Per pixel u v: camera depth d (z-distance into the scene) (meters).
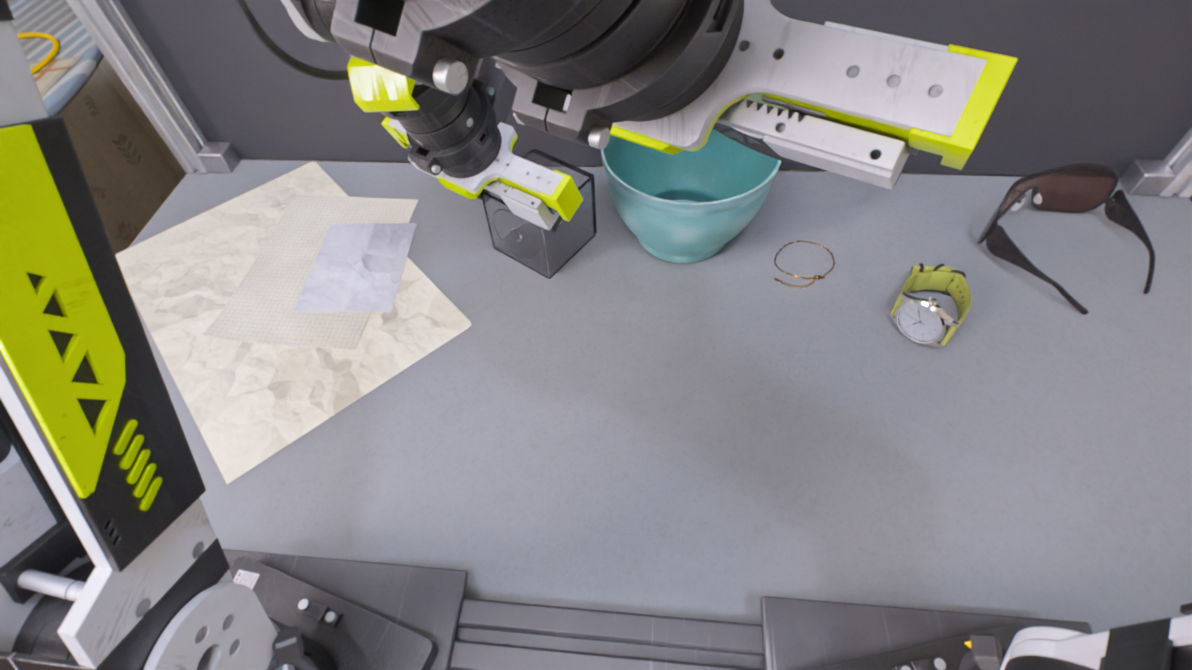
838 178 0.663
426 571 0.378
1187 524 0.418
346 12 0.106
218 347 0.555
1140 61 0.544
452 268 0.605
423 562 0.427
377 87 0.363
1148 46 0.533
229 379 0.532
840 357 0.518
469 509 0.449
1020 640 0.222
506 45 0.106
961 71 0.140
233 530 0.448
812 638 0.344
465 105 0.407
